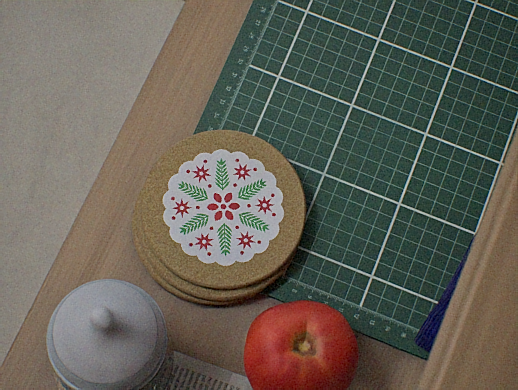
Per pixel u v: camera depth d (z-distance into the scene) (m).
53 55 1.765
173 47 0.794
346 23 0.803
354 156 0.774
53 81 1.752
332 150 0.774
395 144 0.778
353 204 0.763
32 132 1.726
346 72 0.792
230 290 0.730
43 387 0.720
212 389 0.724
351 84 0.789
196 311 0.740
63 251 0.747
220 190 0.743
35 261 1.667
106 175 0.764
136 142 0.772
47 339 0.657
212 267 0.728
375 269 0.751
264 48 0.794
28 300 1.649
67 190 1.702
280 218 0.740
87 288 0.648
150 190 0.741
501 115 0.788
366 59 0.795
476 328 0.232
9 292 1.651
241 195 0.743
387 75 0.793
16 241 1.674
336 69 0.792
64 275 0.742
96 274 0.744
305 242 0.754
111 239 0.751
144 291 0.669
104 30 1.782
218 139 0.754
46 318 0.733
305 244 0.753
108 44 1.775
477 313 0.233
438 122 0.784
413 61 0.797
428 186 0.770
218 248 0.732
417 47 0.800
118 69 1.764
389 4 0.809
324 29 0.801
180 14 0.804
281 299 0.741
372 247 0.755
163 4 1.801
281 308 0.695
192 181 0.744
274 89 0.785
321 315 0.689
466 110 0.788
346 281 0.747
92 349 0.629
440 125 0.784
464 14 0.810
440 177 0.772
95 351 0.629
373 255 0.754
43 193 1.698
